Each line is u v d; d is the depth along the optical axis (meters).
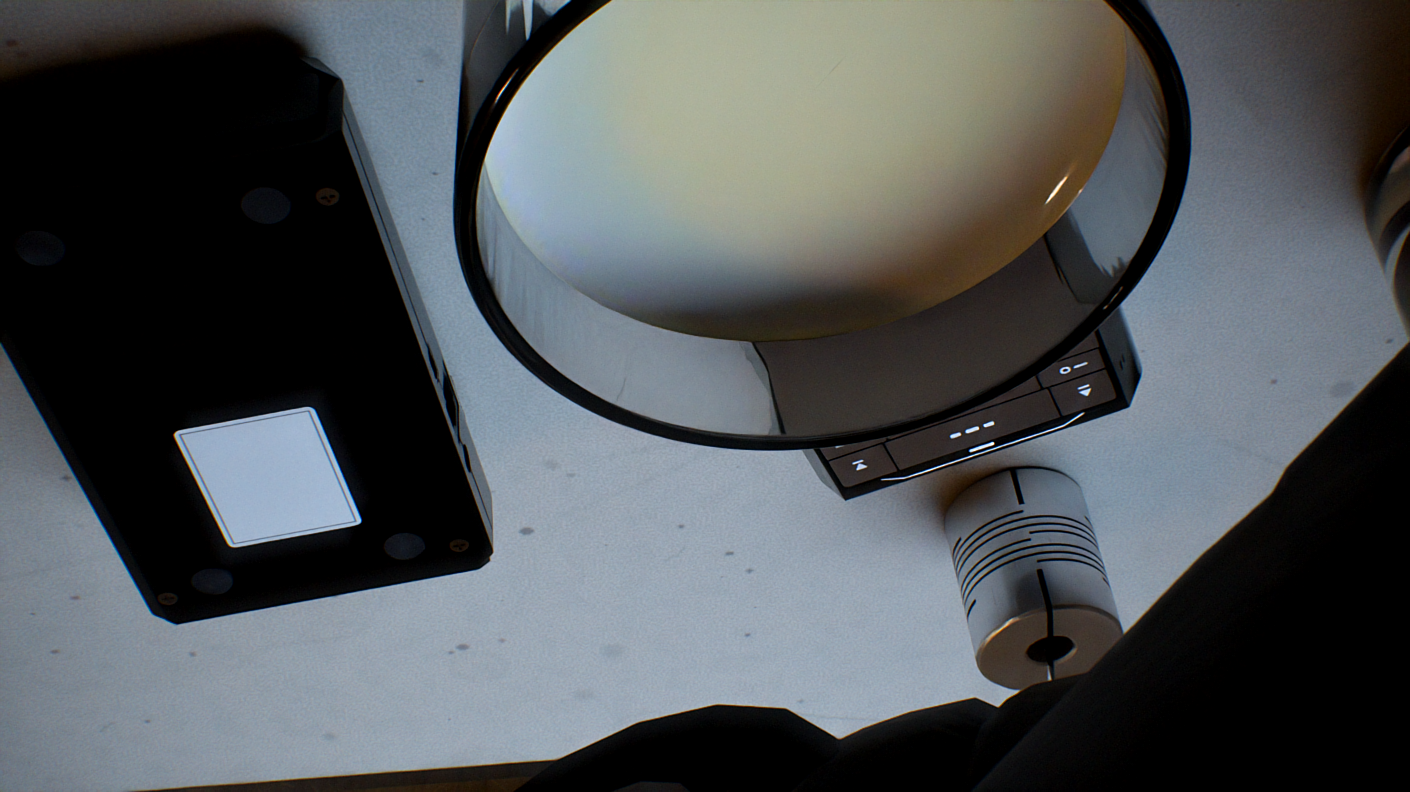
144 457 0.383
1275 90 0.388
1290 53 0.381
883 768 0.057
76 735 0.497
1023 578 0.443
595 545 0.466
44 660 0.474
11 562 0.447
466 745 0.520
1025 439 0.416
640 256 0.242
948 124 0.233
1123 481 0.471
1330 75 0.386
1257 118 0.392
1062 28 0.224
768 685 0.515
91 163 0.340
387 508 0.399
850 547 0.477
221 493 0.391
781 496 0.460
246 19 0.349
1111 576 0.498
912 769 0.056
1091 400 0.407
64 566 0.450
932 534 0.477
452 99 0.367
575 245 0.239
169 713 0.495
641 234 0.240
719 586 0.482
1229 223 0.412
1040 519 0.452
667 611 0.487
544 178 0.231
